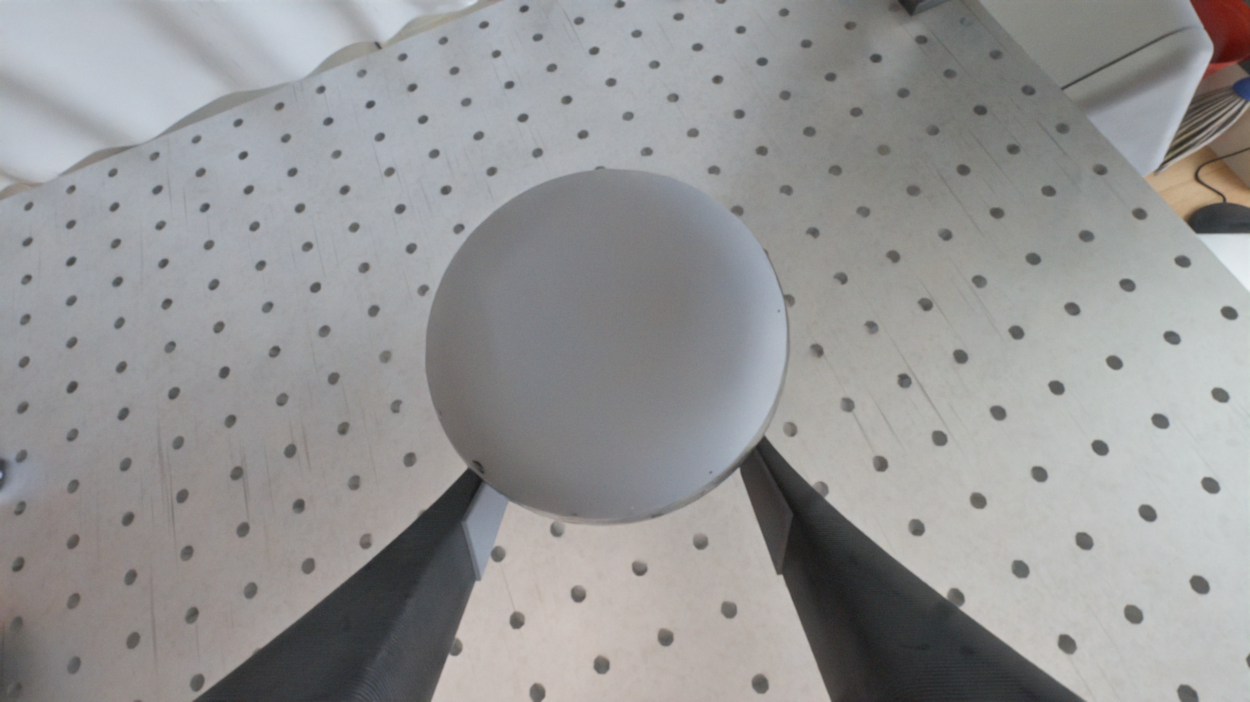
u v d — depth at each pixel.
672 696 0.276
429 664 0.060
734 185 0.373
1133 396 0.299
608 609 0.293
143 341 0.385
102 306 0.399
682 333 0.056
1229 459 0.283
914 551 0.285
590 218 0.063
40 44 0.362
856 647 0.052
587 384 0.056
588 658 0.286
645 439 0.053
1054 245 0.333
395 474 0.331
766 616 0.283
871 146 0.371
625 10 0.440
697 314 0.056
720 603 0.287
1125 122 0.490
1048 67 0.500
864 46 0.400
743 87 0.400
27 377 0.386
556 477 0.054
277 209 0.411
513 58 0.436
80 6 0.359
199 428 0.357
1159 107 0.469
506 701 0.283
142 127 0.440
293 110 0.444
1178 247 0.324
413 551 0.065
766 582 0.288
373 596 0.057
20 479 0.359
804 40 0.410
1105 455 0.291
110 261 0.413
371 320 0.370
